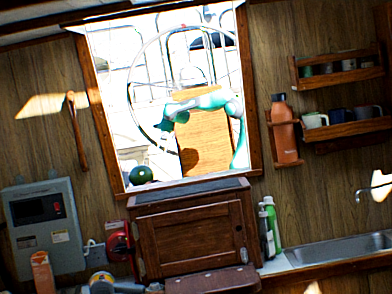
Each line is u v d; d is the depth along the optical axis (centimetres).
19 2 157.7
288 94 324.4
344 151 329.4
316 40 323.0
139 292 295.8
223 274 294.8
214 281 287.7
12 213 308.6
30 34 284.1
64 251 312.5
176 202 300.8
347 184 331.2
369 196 332.7
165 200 299.9
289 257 315.3
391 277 300.0
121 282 320.3
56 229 311.2
